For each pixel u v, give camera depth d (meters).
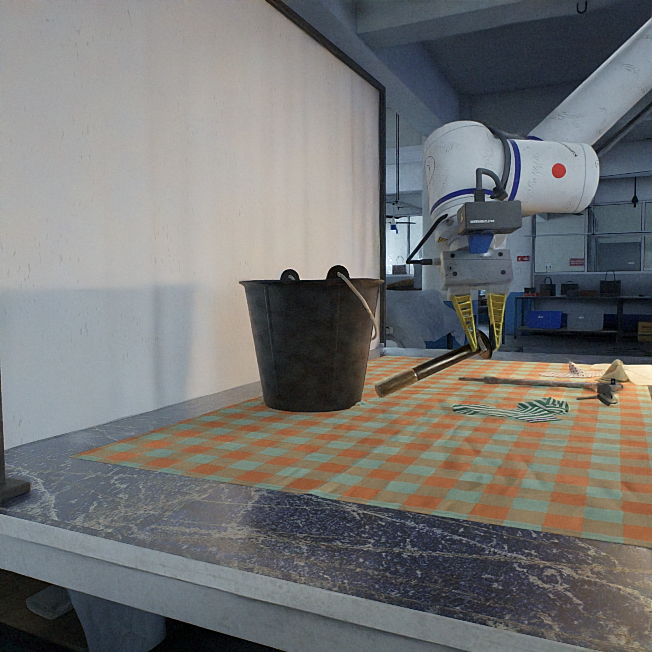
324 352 1.209
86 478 0.824
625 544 0.601
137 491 0.770
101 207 1.140
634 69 0.978
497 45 5.099
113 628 1.361
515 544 0.605
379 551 0.592
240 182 1.561
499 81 6.019
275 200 1.726
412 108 5.291
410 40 3.851
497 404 1.299
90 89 1.108
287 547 0.603
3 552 0.713
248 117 1.585
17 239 0.985
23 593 1.735
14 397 0.986
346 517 0.680
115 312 1.184
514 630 0.454
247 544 0.611
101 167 1.137
